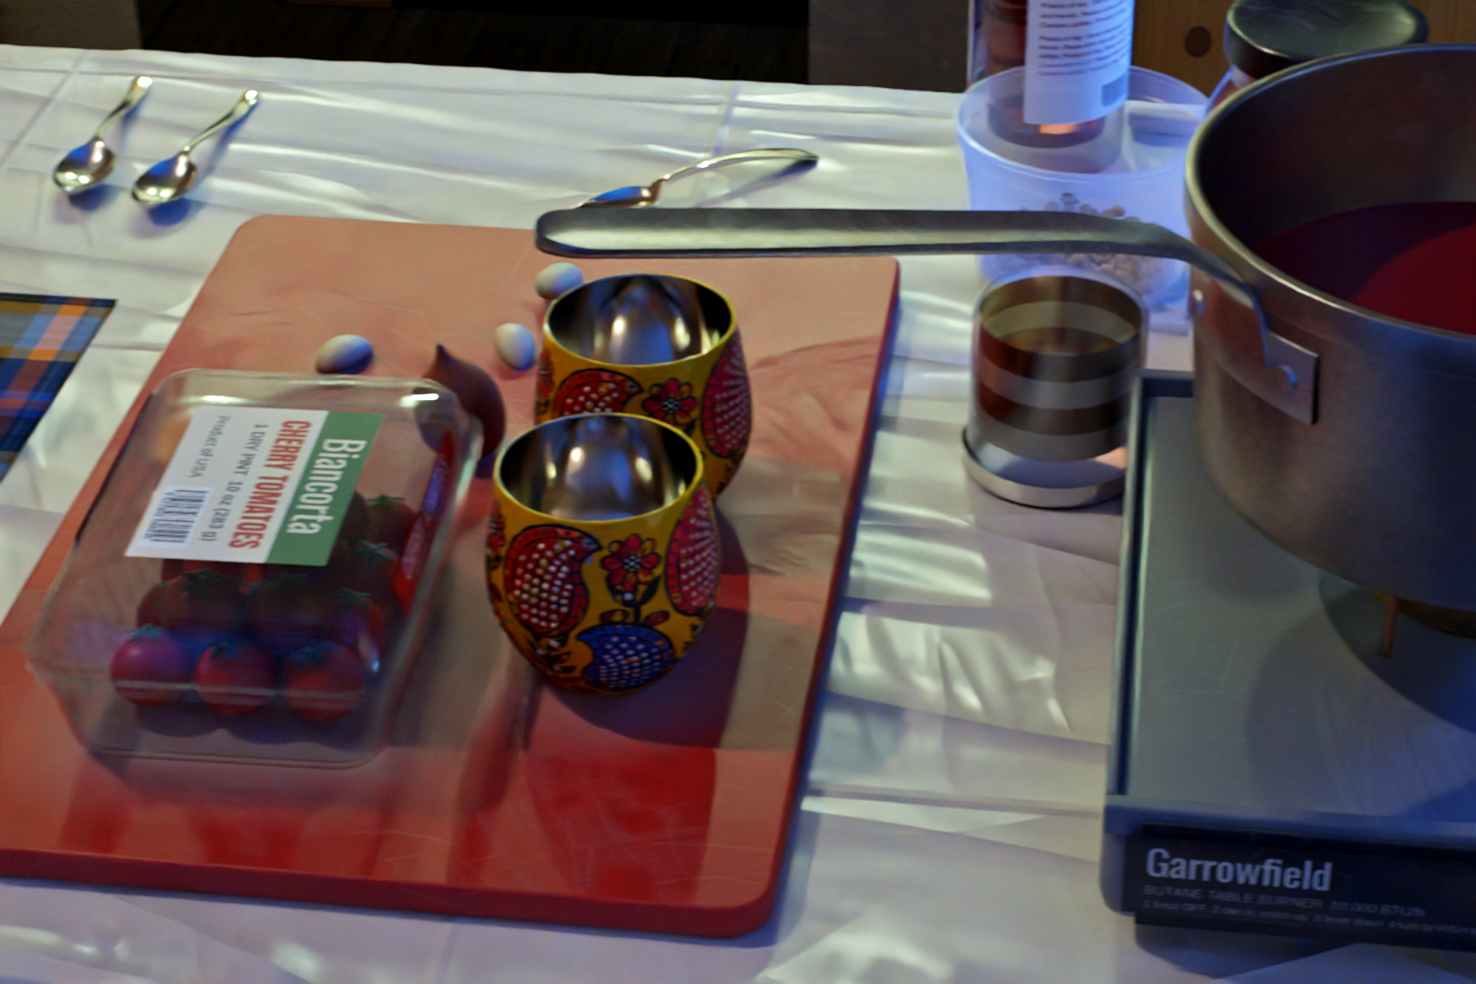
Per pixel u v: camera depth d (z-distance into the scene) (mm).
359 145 1489
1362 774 982
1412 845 946
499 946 994
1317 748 994
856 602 1156
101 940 999
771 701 1081
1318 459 962
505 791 1040
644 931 999
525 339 1281
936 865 1025
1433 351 911
